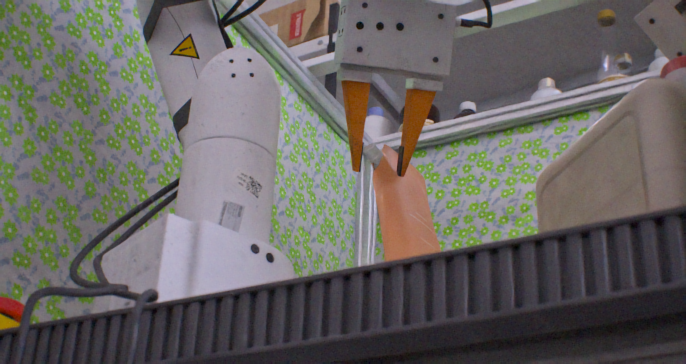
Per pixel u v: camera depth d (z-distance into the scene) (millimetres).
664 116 718
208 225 711
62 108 1138
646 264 463
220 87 819
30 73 1100
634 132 733
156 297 597
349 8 979
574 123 1704
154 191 1268
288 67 1636
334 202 1738
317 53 2365
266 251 738
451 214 1740
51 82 1130
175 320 593
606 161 763
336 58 1010
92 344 622
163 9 986
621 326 504
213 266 700
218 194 768
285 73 1651
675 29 984
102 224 1161
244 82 822
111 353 606
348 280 550
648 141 715
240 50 844
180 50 990
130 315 613
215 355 564
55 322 642
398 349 534
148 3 988
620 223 479
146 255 705
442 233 1730
